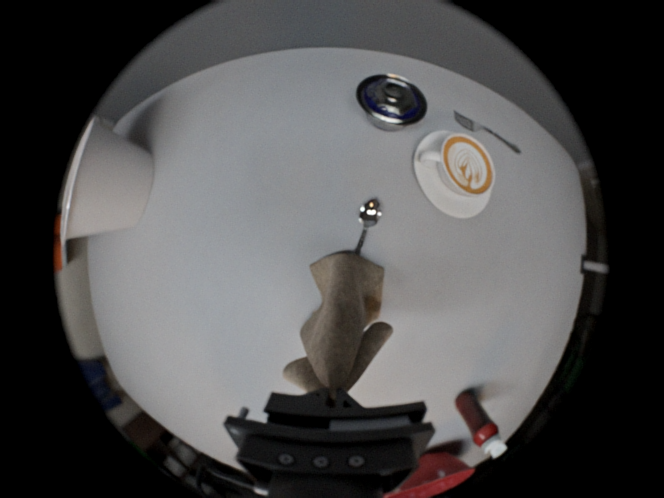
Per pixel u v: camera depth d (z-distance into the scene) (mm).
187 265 338
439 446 323
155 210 340
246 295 331
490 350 303
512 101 255
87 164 111
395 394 322
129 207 287
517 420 298
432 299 308
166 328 354
